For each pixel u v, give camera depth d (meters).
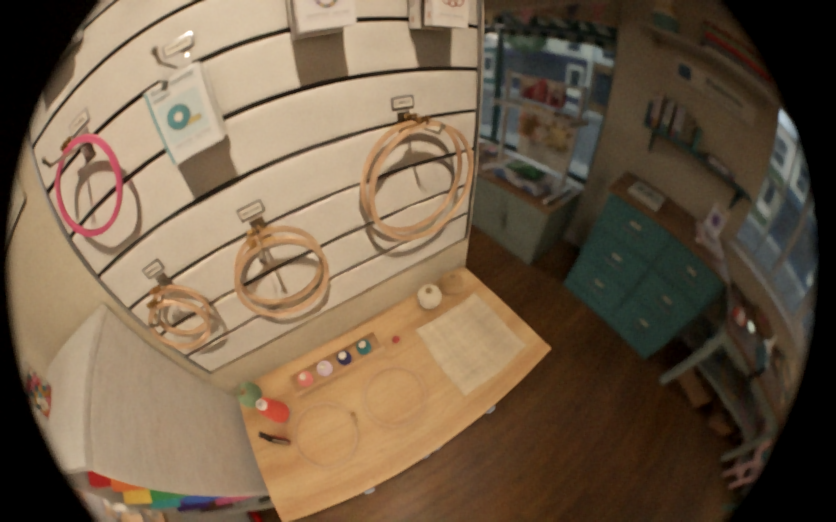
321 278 0.533
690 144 0.747
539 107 1.549
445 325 0.725
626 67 0.876
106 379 0.150
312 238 0.415
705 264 0.666
